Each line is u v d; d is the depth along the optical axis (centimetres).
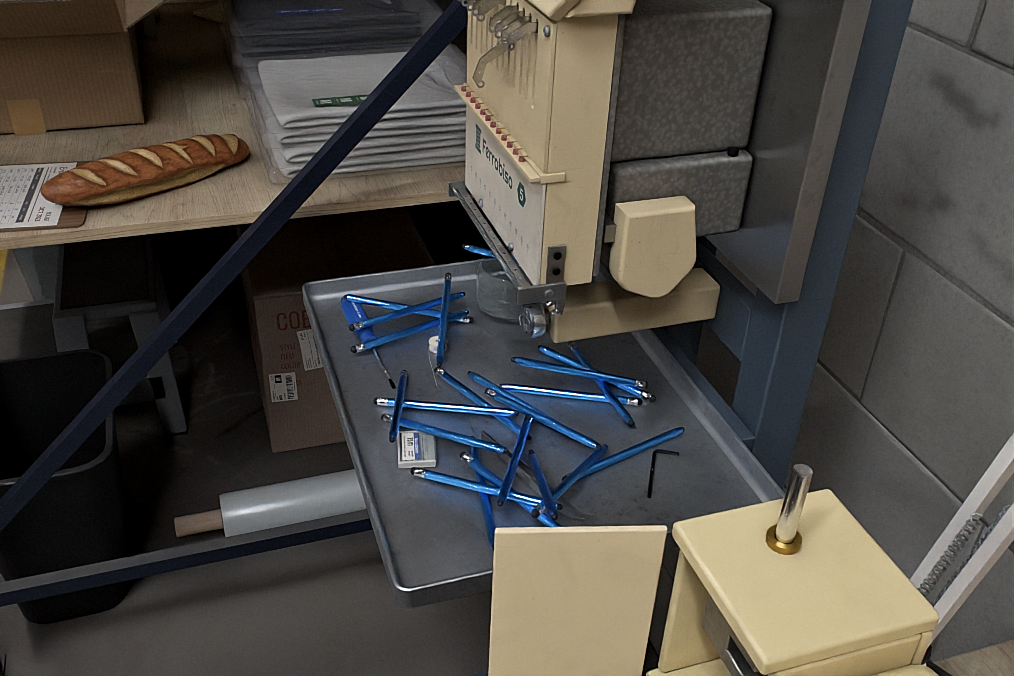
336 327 108.9
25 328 231.7
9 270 287.8
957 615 103.2
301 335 209.6
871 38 75.1
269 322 205.9
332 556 199.9
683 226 82.7
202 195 149.9
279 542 175.3
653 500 87.7
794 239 81.8
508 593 38.9
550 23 71.0
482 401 97.5
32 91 162.8
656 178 82.3
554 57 72.2
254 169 158.4
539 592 38.9
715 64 79.5
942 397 100.4
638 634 40.7
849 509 118.4
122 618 185.3
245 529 198.7
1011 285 89.9
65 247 227.7
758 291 91.9
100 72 164.4
